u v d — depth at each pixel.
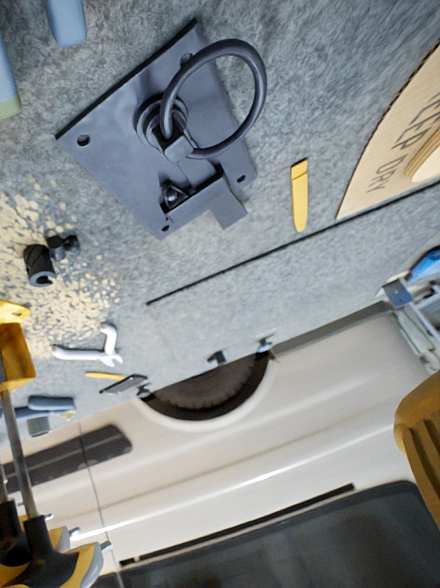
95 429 2.145
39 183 0.242
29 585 0.242
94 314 0.446
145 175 0.258
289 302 0.633
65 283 0.362
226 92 0.219
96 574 0.297
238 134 0.215
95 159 0.232
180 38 0.176
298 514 1.710
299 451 1.793
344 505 1.666
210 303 0.520
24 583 0.241
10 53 0.163
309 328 0.890
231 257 0.424
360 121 0.278
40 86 0.182
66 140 0.213
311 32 0.203
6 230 0.271
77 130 0.209
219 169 0.269
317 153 0.298
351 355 1.872
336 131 0.280
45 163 0.229
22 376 0.348
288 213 0.374
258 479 1.812
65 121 0.207
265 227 0.386
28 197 0.250
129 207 0.283
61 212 0.272
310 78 0.227
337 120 0.269
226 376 2.041
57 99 0.192
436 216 0.492
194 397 2.051
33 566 0.265
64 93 0.190
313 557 3.048
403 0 0.216
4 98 0.155
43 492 2.095
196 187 0.278
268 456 1.829
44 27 0.159
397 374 1.775
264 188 0.323
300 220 0.388
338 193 0.367
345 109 0.261
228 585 3.155
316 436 1.794
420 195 0.417
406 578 2.884
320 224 0.417
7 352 0.361
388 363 1.804
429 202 0.443
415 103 0.280
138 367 0.727
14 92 0.156
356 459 1.713
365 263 0.577
